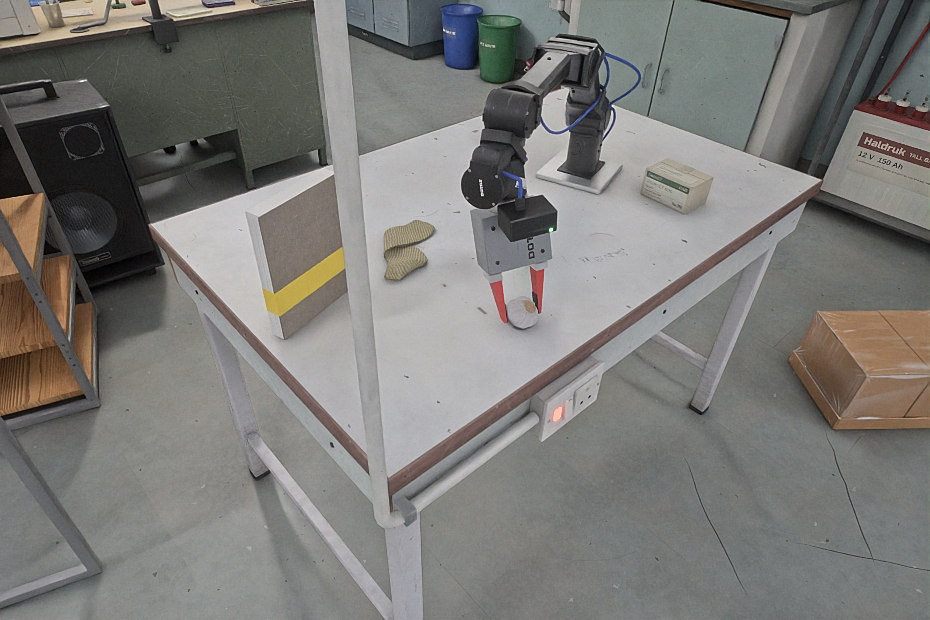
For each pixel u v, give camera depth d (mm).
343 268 957
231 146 2738
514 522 1516
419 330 920
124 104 2263
